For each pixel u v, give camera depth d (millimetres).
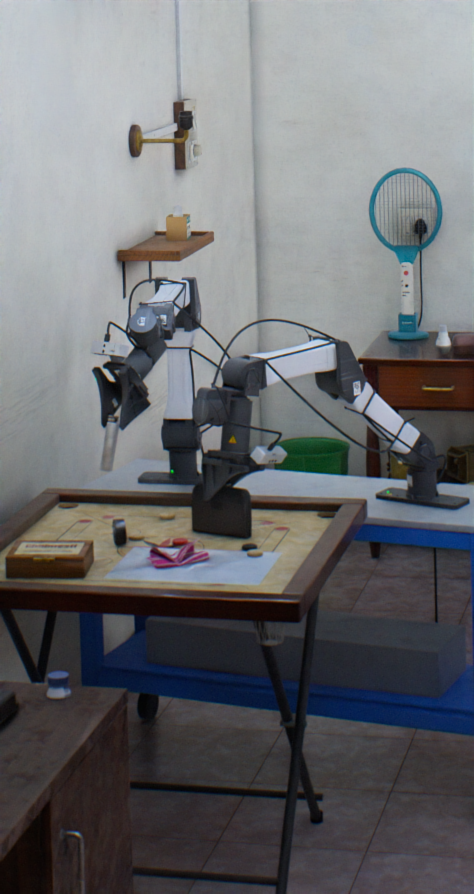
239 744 4785
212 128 6196
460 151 6572
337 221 6666
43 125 4697
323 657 4532
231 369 4233
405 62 6601
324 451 6608
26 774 3235
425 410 6165
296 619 3721
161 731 4877
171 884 4066
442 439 6617
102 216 5116
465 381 6132
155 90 5601
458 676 4552
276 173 6704
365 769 4618
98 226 5083
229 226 6377
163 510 4417
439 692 4433
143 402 4373
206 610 3757
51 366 4717
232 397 4226
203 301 6053
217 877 3920
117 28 5271
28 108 4601
